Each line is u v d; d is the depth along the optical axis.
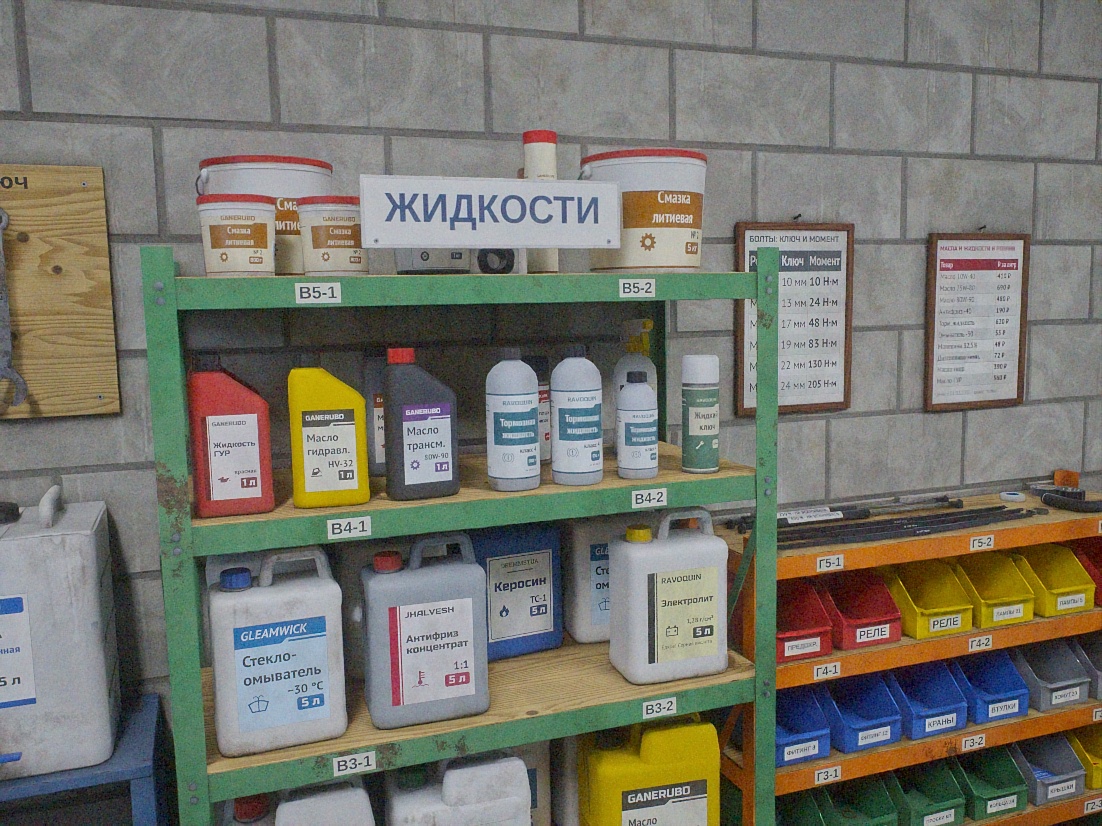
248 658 1.396
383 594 1.459
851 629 1.947
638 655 1.631
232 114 1.704
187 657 1.333
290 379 1.394
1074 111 2.377
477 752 1.504
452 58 1.830
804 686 2.025
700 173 1.574
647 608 1.624
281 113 1.733
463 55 1.836
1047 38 2.324
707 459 1.634
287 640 1.415
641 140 1.986
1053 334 2.428
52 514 1.560
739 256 2.069
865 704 2.117
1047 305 2.410
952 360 2.312
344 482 1.422
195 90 1.679
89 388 1.651
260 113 1.720
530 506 1.493
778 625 2.090
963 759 2.335
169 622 1.320
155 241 1.686
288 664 1.419
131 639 1.735
